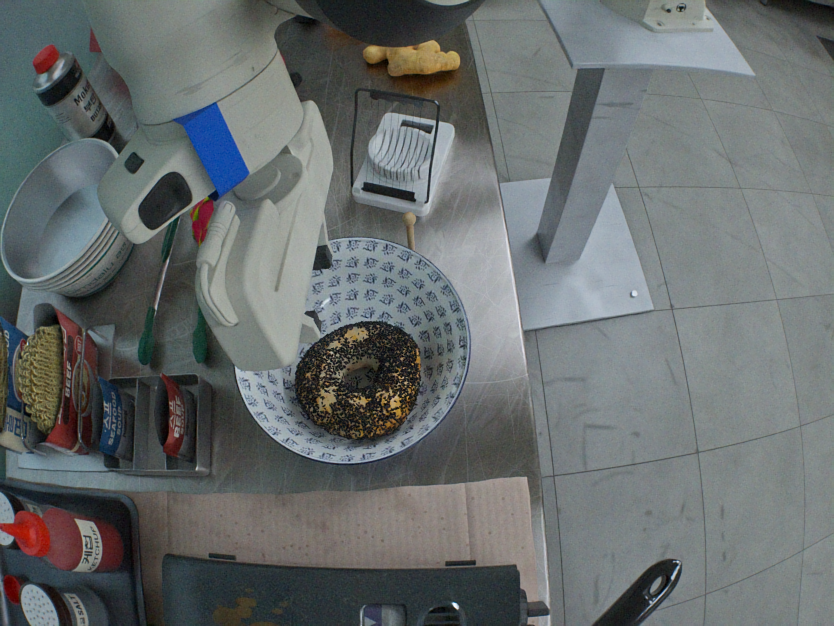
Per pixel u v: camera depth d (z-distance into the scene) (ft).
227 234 0.974
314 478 1.743
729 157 5.375
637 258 4.941
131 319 1.985
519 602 1.274
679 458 4.303
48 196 2.028
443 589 1.302
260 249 0.993
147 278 2.043
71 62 1.837
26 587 1.258
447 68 2.254
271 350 1.029
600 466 4.343
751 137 5.483
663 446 4.354
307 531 1.667
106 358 1.923
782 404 4.362
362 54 2.396
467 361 1.589
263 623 1.281
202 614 1.293
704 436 4.347
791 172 5.292
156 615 1.568
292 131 0.981
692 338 4.672
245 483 1.747
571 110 3.486
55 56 1.758
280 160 1.168
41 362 1.535
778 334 4.611
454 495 1.684
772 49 6.186
